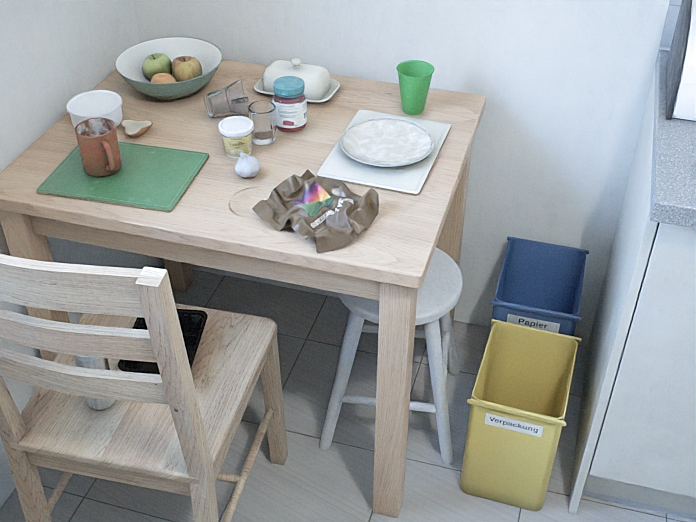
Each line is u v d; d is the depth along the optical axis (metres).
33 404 1.680
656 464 1.849
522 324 2.088
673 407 1.738
